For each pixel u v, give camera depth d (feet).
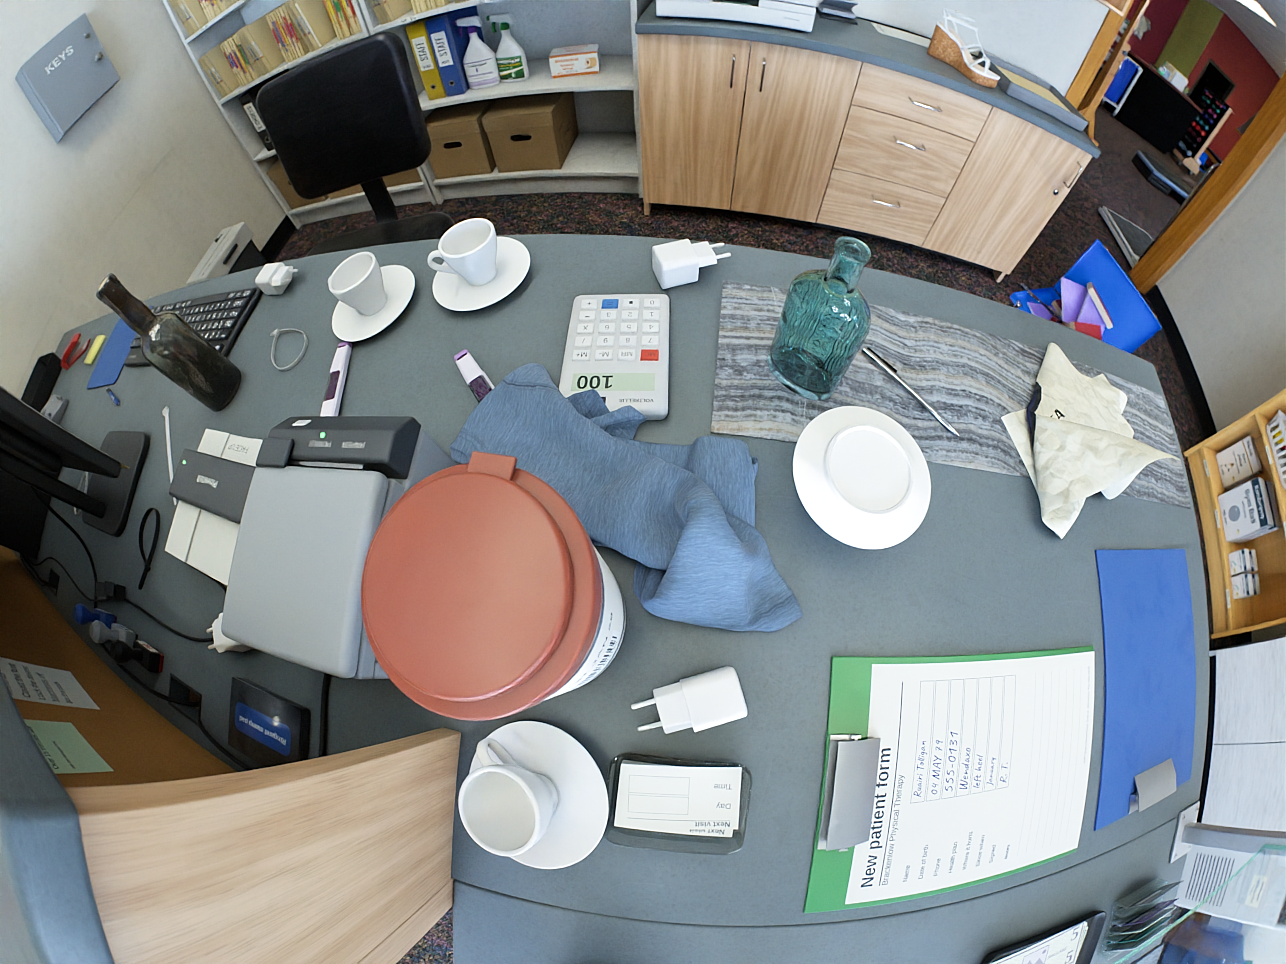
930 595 1.217
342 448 0.926
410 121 2.235
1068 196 6.175
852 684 1.128
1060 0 1.990
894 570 1.243
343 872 0.509
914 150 3.566
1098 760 1.003
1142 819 0.887
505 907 0.900
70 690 0.591
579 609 0.645
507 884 0.928
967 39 3.027
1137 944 0.563
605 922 0.901
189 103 2.335
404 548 0.630
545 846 0.918
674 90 3.429
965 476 1.345
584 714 1.106
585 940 0.876
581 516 1.186
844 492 1.092
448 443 1.355
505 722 1.090
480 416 1.328
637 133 4.292
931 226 4.412
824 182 4.217
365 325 1.484
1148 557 1.237
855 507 1.070
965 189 3.805
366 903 0.544
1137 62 7.302
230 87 2.684
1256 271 2.692
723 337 1.486
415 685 0.565
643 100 3.556
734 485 1.250
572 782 0.980
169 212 2.860
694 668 1.153
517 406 1.321
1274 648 2.016
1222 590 3.288
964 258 4.705
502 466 0.693
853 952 0.850
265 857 0.349
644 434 1.371
